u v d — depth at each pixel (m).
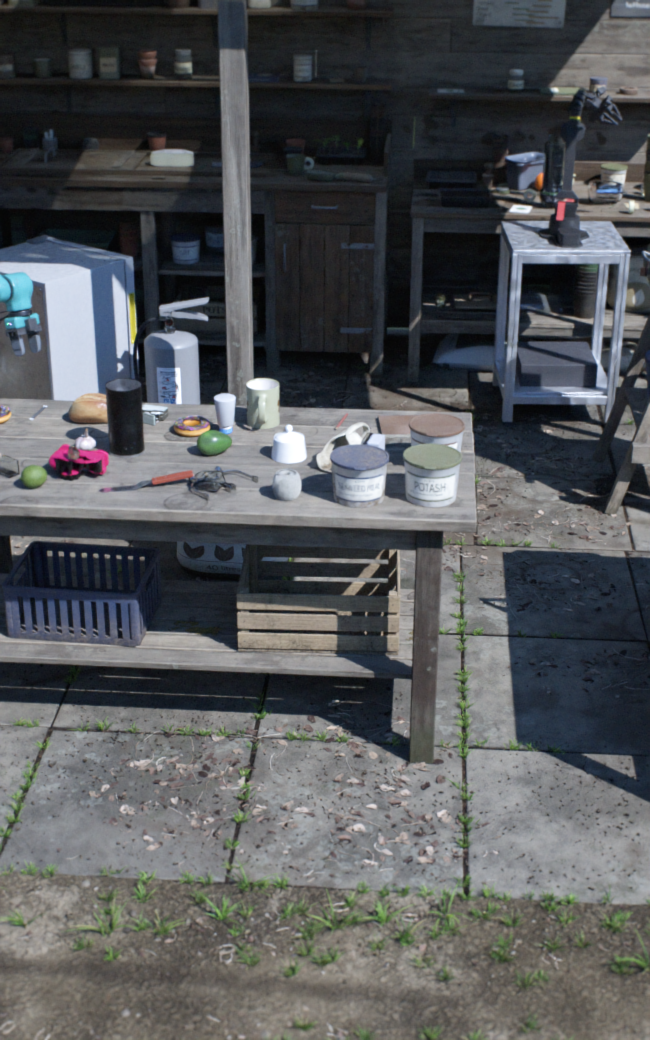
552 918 3.634
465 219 6.640
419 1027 3.313
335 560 5.334
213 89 7.029
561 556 5.369
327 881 3.751
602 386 6.487
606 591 5.132
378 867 3.802
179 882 3.748
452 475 3.878
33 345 4.478
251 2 6.839
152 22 7.040
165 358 5.602
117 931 3.596
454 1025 3.322
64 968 3.479
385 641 4.255
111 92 7.196
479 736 4.335
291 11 6.779
